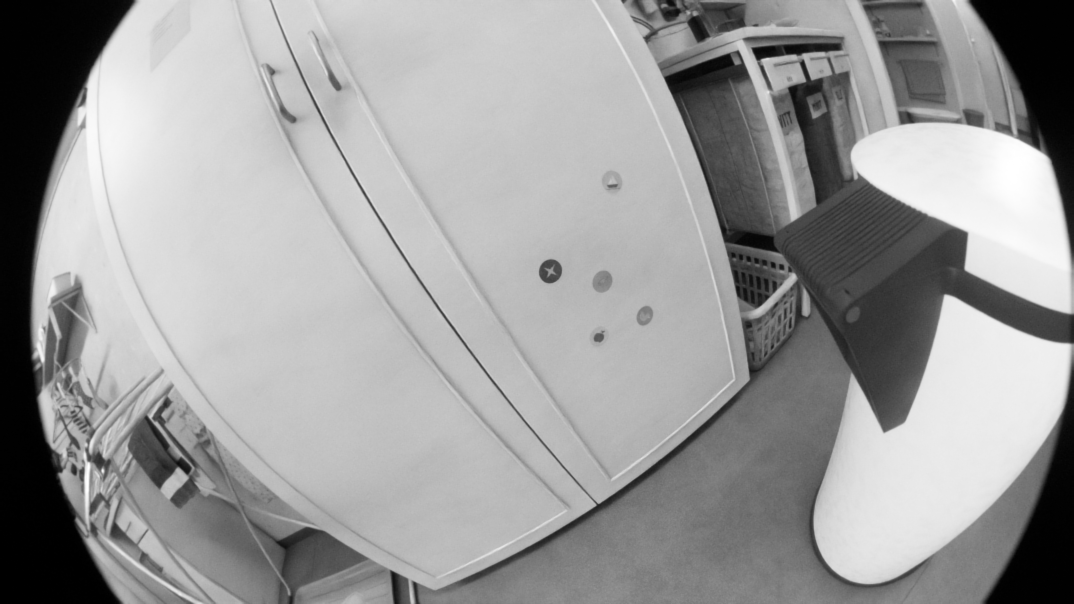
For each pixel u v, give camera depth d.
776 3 0.787
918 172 0.111
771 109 0.599
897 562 0.175
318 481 0.438
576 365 0.546
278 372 0.373
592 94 0.421
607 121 0.441
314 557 0.922
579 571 0.626
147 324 0.245
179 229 0.250
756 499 0.572
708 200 0.548
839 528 0.300
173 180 0.222
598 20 0.381
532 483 0.596
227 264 0.304
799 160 0.764
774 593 0.374
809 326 0.865
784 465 0.595
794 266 0.188
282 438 0.396
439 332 0.450
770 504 0.542
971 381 0.083
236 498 0.590
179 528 0.471
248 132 0.265
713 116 0.835
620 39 0.402
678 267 0.564
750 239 1.424
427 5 0.296
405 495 0.506
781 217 0.845
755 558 0.462
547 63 0.384
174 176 0.221
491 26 0.339
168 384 0.364
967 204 0.068
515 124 0.401
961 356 0.092
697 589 0.471
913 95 1.228
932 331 0.115
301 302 0.365
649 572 0.555
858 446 0.252
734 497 0.607
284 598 0.718
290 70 0.260
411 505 0.517
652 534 0.634
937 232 0.089
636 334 0.572
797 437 0.629
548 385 0.539
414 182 0.380
